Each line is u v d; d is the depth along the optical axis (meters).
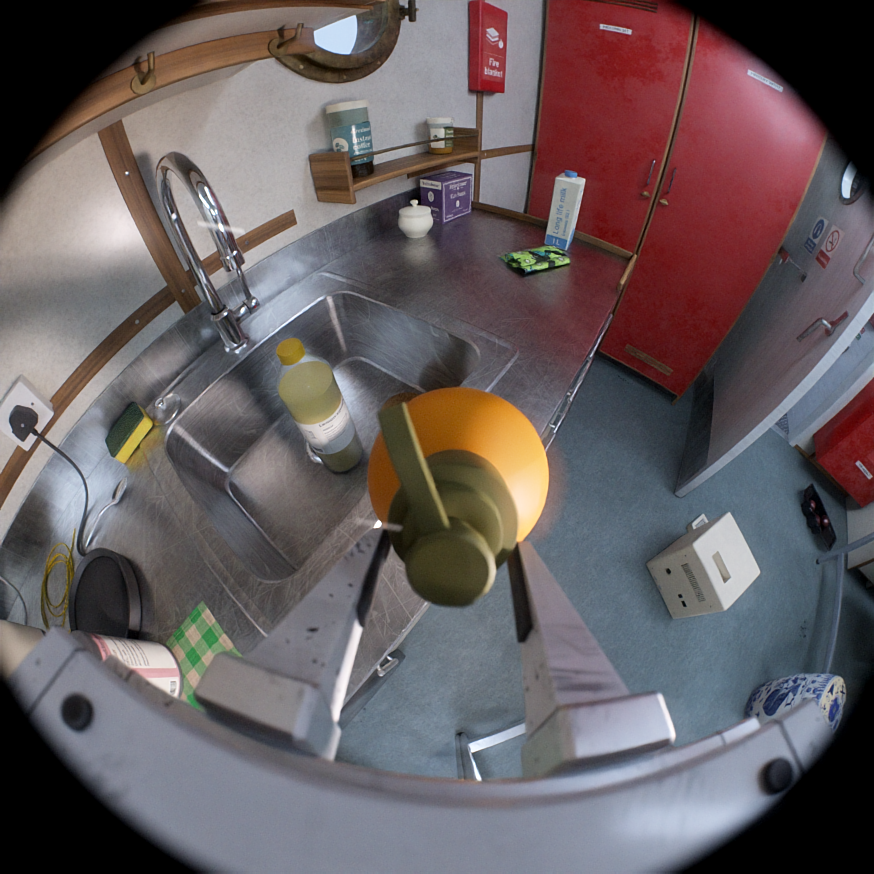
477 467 0.084
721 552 0.806
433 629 1.044
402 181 0.683
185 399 0.449
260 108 0.309
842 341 0.386
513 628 1.035
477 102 0.649
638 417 1.514
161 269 0.361
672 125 0.602
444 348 0.537
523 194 1.217
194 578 0.301
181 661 0.243
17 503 0.234
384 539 0.091
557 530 1.228
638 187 0.892
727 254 0.829
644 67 0.472
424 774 0.736
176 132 0.234
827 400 1.050
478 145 0.647
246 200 0.419
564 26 0.471
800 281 0.613
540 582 0.075
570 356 0.475
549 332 0.505
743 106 0.353
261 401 0.572
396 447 0.062
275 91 0.301
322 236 0.598
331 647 0.051
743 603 0.951
